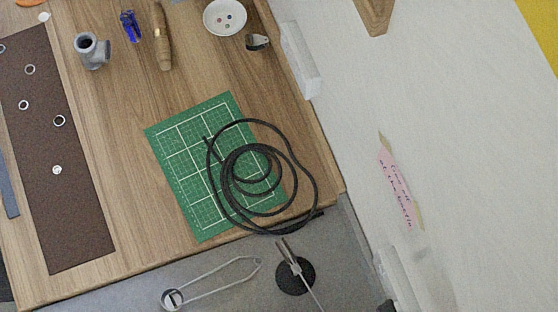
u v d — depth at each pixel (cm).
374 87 90.0
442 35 63.0
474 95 60.9
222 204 133.0
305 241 133.2
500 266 68.3
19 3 146.1
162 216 132.6
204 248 131.8
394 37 75.8
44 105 139.3
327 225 134.1
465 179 70.0
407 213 94.5
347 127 112.2
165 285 130.6
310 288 129.4
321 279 131.0
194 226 131.7
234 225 131.8
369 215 118.7
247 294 130.1
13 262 129.8
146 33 144.6
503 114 56.5
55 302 130.1
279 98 140.0
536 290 61.4
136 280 130.9
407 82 77.0
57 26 145.3
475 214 70.5
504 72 53.7
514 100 53.7
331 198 133.7
